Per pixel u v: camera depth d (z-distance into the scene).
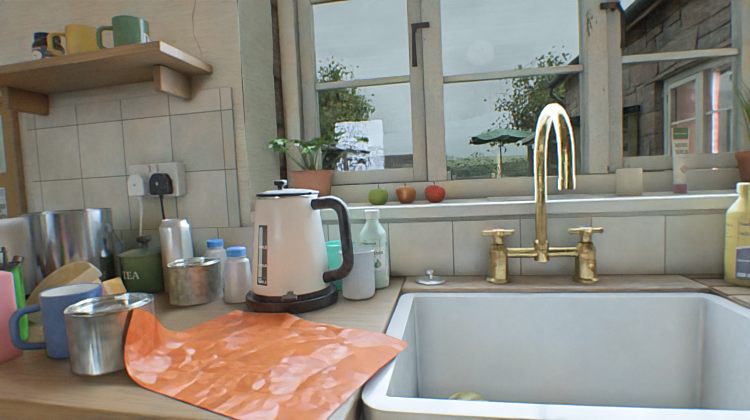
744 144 1.047
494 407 0.411
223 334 0.626
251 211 1.044
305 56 1.255
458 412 0.406
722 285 0.755
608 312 0.760
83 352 0.497
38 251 0.799
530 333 0.790
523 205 0.898
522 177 1.151
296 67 1.239
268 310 0.713
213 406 0.415
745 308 0.650
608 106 1.104
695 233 0.838
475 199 1.106
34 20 1.117
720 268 0.834
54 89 1.073
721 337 0.675
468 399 0.680
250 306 0.739
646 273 0.863
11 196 1.166
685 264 0.846
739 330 0.631
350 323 0.655
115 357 0.505
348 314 0.701
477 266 0.931
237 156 1.031
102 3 1.070
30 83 1.002
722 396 0.671
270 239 0.725
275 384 0.459
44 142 1.133
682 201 0.836
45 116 1.125
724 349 0.667
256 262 0.743
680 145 0.946
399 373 0.566
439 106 1.166
